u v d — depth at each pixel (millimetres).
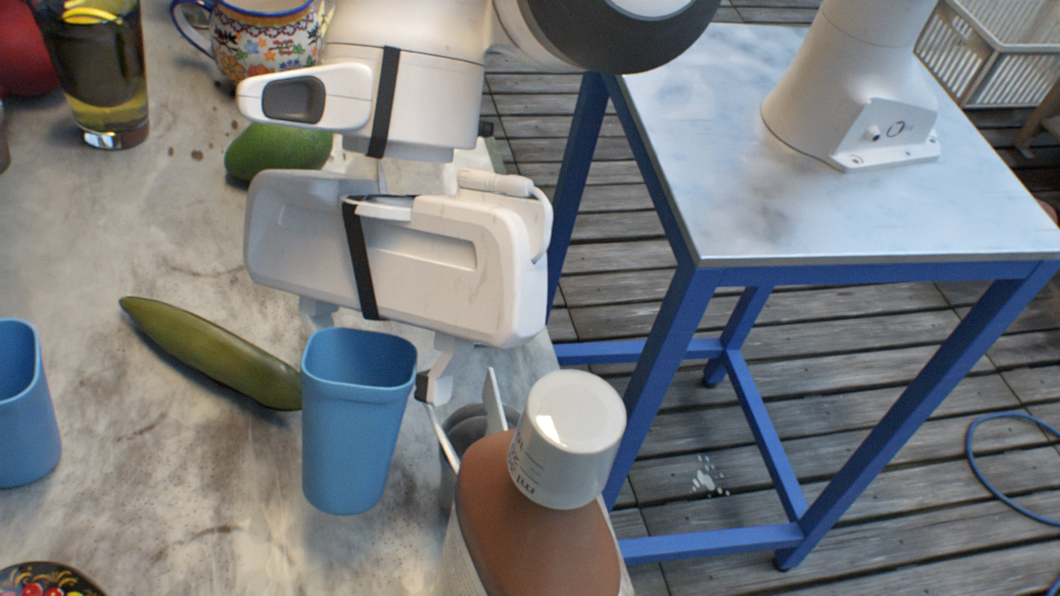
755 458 1740
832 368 1945
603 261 2049
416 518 586
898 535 1677
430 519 588
